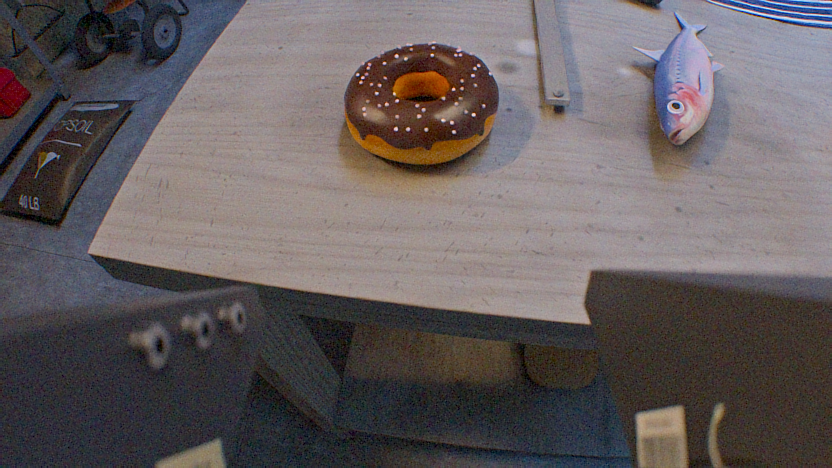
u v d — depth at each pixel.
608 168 0.306
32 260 1.286
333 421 0.839
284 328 0.580
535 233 0.281
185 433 0.067
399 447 0.975
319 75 0.372
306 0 0.447
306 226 0.291
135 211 0.306
